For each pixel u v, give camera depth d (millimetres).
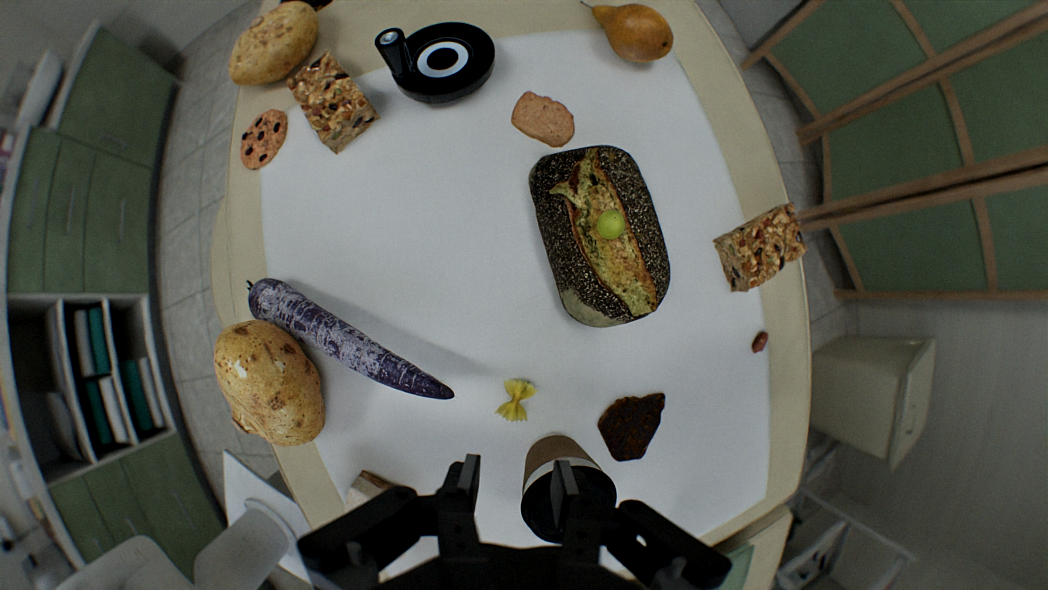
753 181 317
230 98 927
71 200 307
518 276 300
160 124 787
